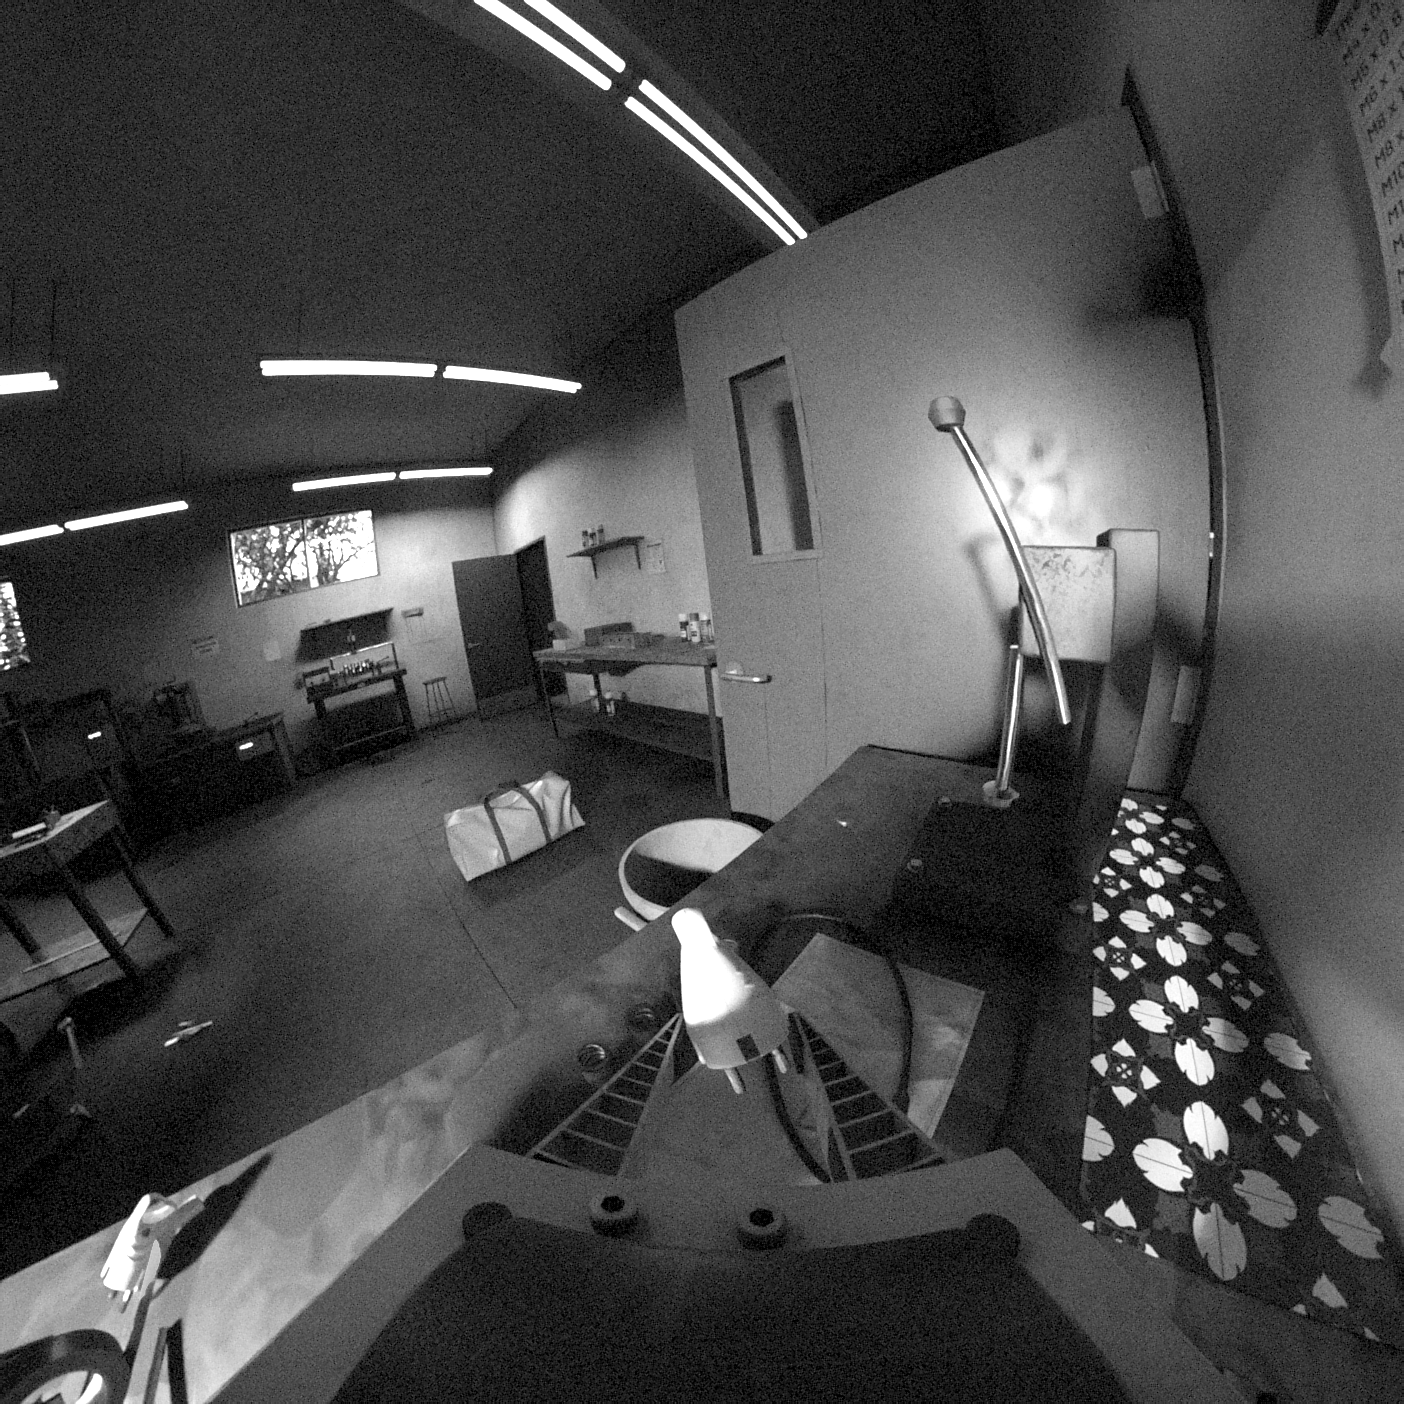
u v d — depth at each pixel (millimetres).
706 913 466
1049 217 284
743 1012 113
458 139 678
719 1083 249
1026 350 440
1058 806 506
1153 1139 94
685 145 696
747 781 1298
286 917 1387
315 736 3855
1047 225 295
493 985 1205
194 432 1616
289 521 3252
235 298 892
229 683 2956
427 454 4191
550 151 863
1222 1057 108
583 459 3545
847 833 583
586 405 3294
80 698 1559
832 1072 87
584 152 905
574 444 3578
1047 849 369
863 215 488
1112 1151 103
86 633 1600
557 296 2027
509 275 1680
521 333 2381
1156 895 276
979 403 548
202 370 1173
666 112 569
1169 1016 160
